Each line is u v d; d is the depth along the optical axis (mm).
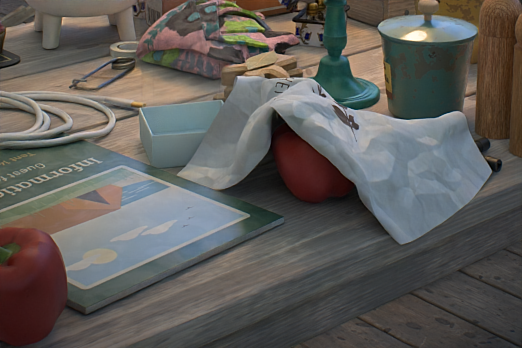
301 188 1142
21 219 1110
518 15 1288
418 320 2502
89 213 1122
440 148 1177
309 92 1154
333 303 1188
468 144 1222
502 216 1341
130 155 1272
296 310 1155
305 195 1145
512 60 1296
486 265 2728
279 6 1767
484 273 2693
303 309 1161
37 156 1250
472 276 2687
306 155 1132
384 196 1117
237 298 991
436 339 2433
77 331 942
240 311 993
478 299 2585
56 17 1602
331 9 1409
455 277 2676
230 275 1027
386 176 1126
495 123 1311
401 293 1252
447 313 2529
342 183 1148
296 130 1114
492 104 1308
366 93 1426
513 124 1270
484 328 2479
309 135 1109
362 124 1178
